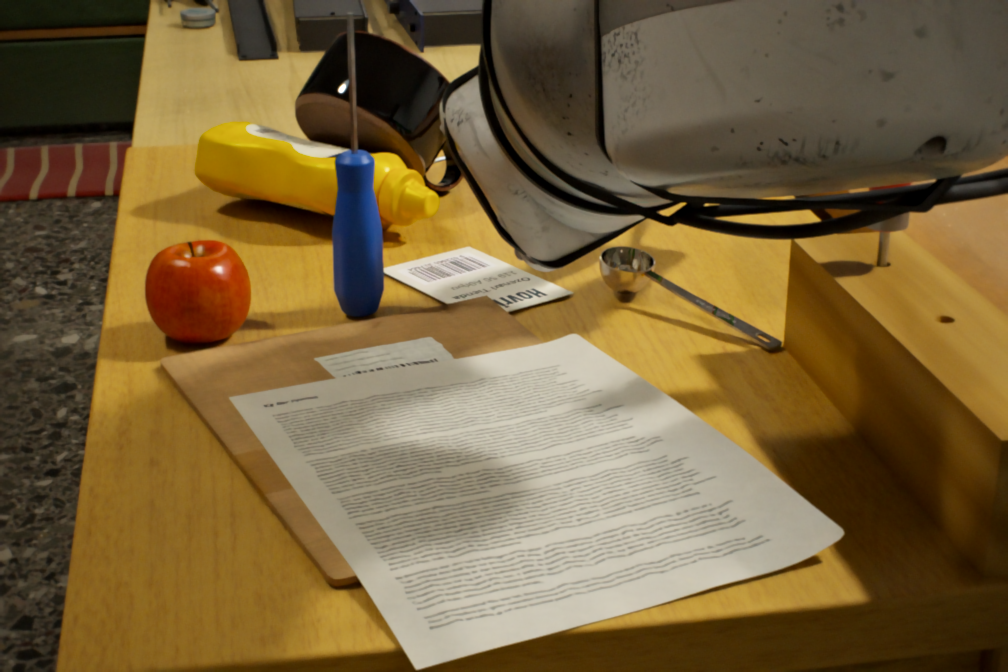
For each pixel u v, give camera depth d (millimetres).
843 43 329
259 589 719
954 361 781
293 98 1615
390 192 1132
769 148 337
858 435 865
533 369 935
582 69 439
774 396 911
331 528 759
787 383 927
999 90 343
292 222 1193
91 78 4158
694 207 551
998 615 728
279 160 1160
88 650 673
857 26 329
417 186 1138
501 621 693
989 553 723
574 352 954
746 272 1097
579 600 710
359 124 1170
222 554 747
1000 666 779
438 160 1309
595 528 764
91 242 3444
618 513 776
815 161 340
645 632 697
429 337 977
